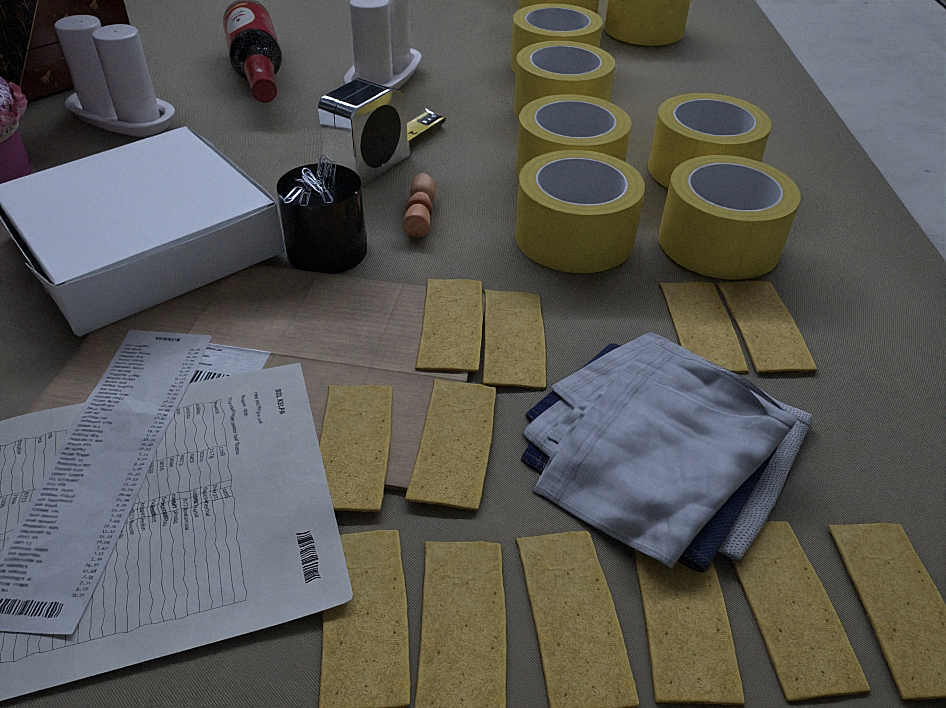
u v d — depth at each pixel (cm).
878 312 65.8
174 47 102.9
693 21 113.3
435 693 41.4
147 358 59.3
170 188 67.3
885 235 74.2
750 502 49.8
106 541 48.0
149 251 60.9
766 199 70.4
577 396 56.1
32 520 49.0
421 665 42.5
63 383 57.3
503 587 46.2
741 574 47.0
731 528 48.4
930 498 51.7
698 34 109.7
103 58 79.7
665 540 46.4
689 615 45.0
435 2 116.8
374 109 74.9
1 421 54.6
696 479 48.7
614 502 49.2
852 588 46.8
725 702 41.4
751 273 68.1
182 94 92.9
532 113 77.8
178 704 41.0
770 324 63.6
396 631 43.9
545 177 71.3
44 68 89.6
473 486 51.1
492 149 84.7
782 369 59.8
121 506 49.8
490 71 99.4
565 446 52.4
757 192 71.1
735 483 48.3
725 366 60.1
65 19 81.9
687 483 48.6
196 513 49.5
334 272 67.9
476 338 61.4
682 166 70.4
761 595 46.0
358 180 66.3
